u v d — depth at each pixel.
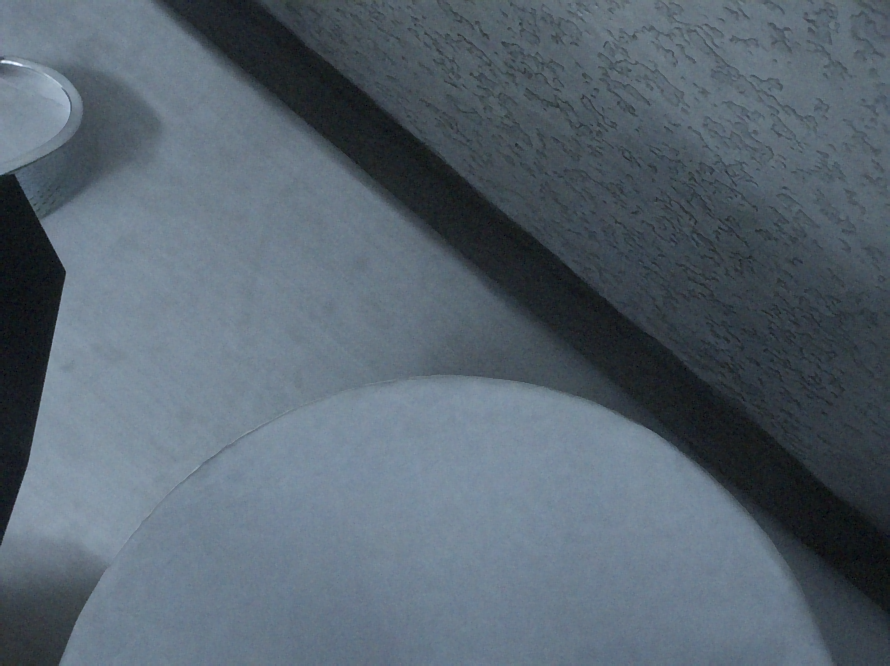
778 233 0.221
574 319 0.358
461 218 0.354
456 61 0.260
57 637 0.264
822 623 0.280
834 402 0.269
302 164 0.284
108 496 0.269
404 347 0.280
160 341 0.275
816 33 0.164
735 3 0.172
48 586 0.265
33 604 0.264
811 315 0.240
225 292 0.278
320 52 0.320
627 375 0.367
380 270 0.282
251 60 0.373
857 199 0.192
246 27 0.348
